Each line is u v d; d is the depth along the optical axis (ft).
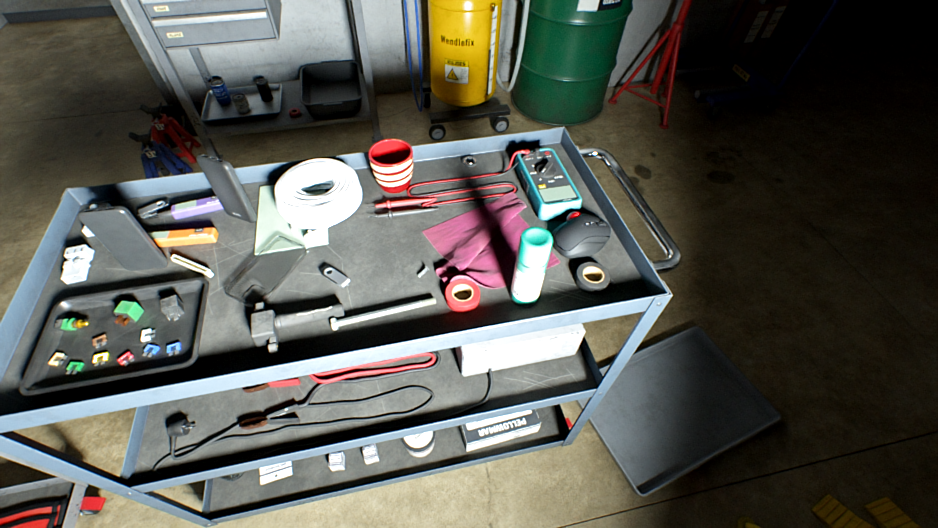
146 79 9.729
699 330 5.630
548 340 3.362
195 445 3.218
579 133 8.538
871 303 6.072
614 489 4.586
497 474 4.671
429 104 8.899
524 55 8.137
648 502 4.511
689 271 6.409
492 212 2.986
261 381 2.219
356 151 8.147
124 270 2.672
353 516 4.419
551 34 7.452
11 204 7.217
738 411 5.098
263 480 4.241
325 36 8.281
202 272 2.629
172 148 8.176
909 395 5.243
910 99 9.370
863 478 4.665
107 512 4.430
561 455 4.795
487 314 2.487
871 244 6.759
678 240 6.791
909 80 9.868
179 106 8.704
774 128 8.676
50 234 2.719
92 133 8.458
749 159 8.057
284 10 7.810
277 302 2.531
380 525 4.370
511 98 9.212
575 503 4.502
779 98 8.707
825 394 5.246
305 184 2.976
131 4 5.899
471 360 3.347
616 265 2.716
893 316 5.940
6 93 9.339
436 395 3.488
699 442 4.876
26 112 8.895
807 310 5.994
